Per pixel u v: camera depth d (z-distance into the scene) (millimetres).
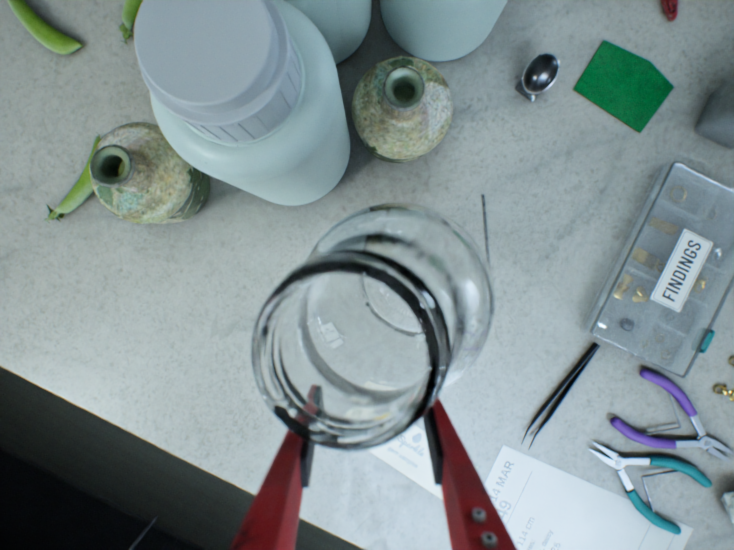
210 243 444
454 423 452
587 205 444
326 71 262
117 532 1000
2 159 439
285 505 100
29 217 441
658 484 456
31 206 441
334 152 331
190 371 449
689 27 437
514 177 443
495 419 453
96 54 435
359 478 454
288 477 109
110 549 1002
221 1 203
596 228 445
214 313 446
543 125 441
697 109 441
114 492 1228
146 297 445
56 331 446
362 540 457
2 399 1215
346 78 438
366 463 454
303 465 121
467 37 387
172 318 446
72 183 440
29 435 1220
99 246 443
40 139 438
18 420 1218
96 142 430
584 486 456
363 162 441
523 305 448
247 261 445
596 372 451
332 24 355
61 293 445
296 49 254
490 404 452
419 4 342
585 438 454
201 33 203
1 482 994
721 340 451
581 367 446
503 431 453
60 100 437
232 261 444
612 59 436
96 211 442
